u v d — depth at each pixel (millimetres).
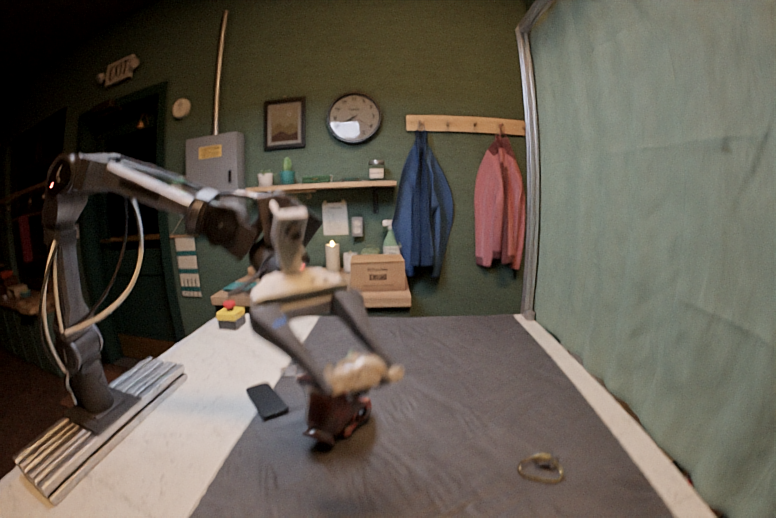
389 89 1615
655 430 329
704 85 226
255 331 276
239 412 497
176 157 1690
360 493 336
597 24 435
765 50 96
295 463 386
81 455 255
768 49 90
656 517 189
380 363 253
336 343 803
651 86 348
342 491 339
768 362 143
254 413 498
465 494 324
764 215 170
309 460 395
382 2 1505
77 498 200
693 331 291
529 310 912
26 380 1345
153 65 1563
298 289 315
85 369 336
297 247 346
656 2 253
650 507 209
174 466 336
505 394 544
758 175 172
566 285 726
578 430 405
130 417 395
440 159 1684
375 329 892
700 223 285
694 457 229
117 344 2095
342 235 1769
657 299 392
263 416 480
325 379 233
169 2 1462
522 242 1668
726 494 135
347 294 337
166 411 462
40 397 1247
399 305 1240
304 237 384
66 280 316
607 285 535
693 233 300
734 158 207
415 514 299
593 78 514
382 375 247
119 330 2099
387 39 1556
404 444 433
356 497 329
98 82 1564
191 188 388
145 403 437
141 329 2107
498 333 825
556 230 777
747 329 193
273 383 605
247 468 364
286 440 435
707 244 272
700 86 235
